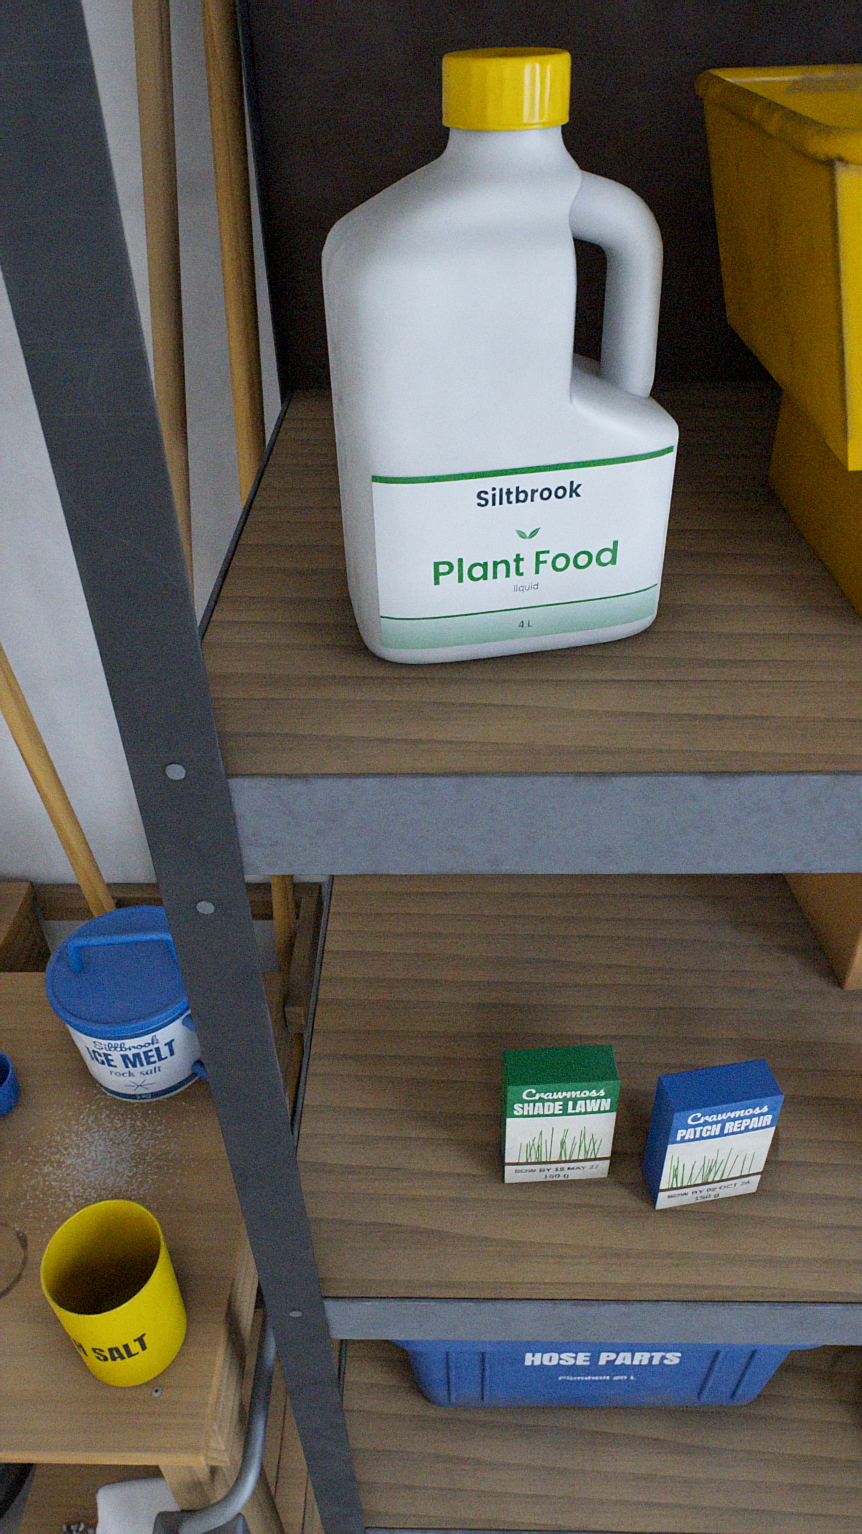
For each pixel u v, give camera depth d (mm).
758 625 509
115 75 725
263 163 702
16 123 283
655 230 427
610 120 683
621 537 461
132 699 398
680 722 448
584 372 465
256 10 651
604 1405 1034
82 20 269
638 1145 779
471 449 424
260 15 653
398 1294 698
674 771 422
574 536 456
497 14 650
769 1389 1050
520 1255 716
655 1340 716
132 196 771
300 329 767
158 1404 750
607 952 927
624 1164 767
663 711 455
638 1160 769
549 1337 717
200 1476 828
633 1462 1003
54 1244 731
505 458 429
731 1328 703
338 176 706
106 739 1077
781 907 964
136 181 764
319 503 632
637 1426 1027
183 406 817
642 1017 870
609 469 440
